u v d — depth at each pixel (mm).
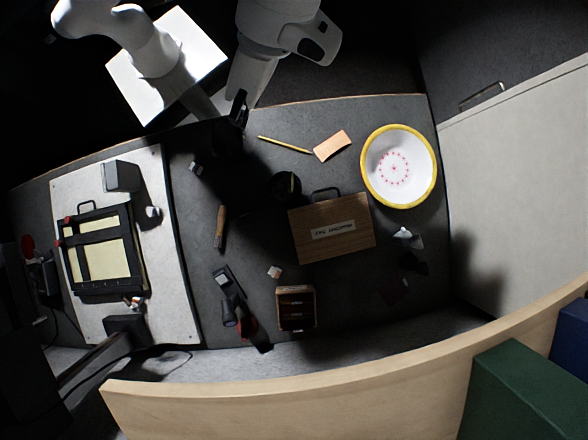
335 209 572
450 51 1026
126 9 388
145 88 637
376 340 574
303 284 632
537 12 431
